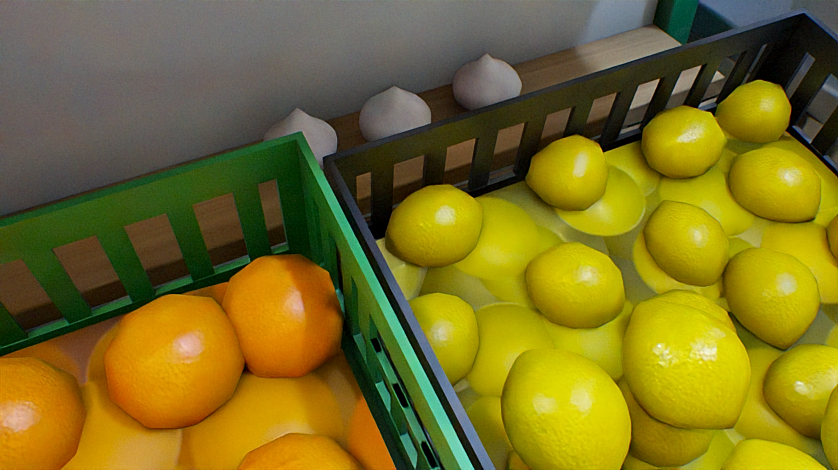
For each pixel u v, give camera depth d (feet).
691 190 1.612
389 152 1.367
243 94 1.661
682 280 1.463
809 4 1.891
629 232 1.536
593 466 0.995
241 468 1.111
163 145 1.659
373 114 1.661
